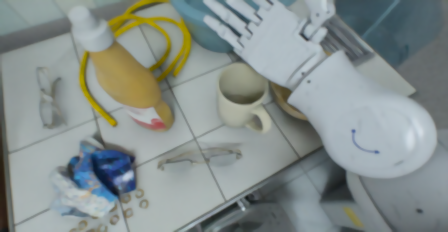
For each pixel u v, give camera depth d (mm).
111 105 376
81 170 273
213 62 424
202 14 312
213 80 404
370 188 182
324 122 181
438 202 149
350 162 171
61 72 405
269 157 340
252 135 356
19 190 310
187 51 421
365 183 188
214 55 432
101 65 197
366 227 781
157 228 292
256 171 330
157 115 297
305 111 201
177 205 306
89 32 168
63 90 387
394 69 427
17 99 377
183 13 317
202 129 359
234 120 324
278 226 685
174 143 347
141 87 228
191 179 322
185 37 438
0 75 400
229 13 263
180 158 336
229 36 273
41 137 347
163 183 319
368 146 161
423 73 665
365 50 438
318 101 183
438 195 149
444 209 148
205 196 312
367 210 176
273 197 1075
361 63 426
